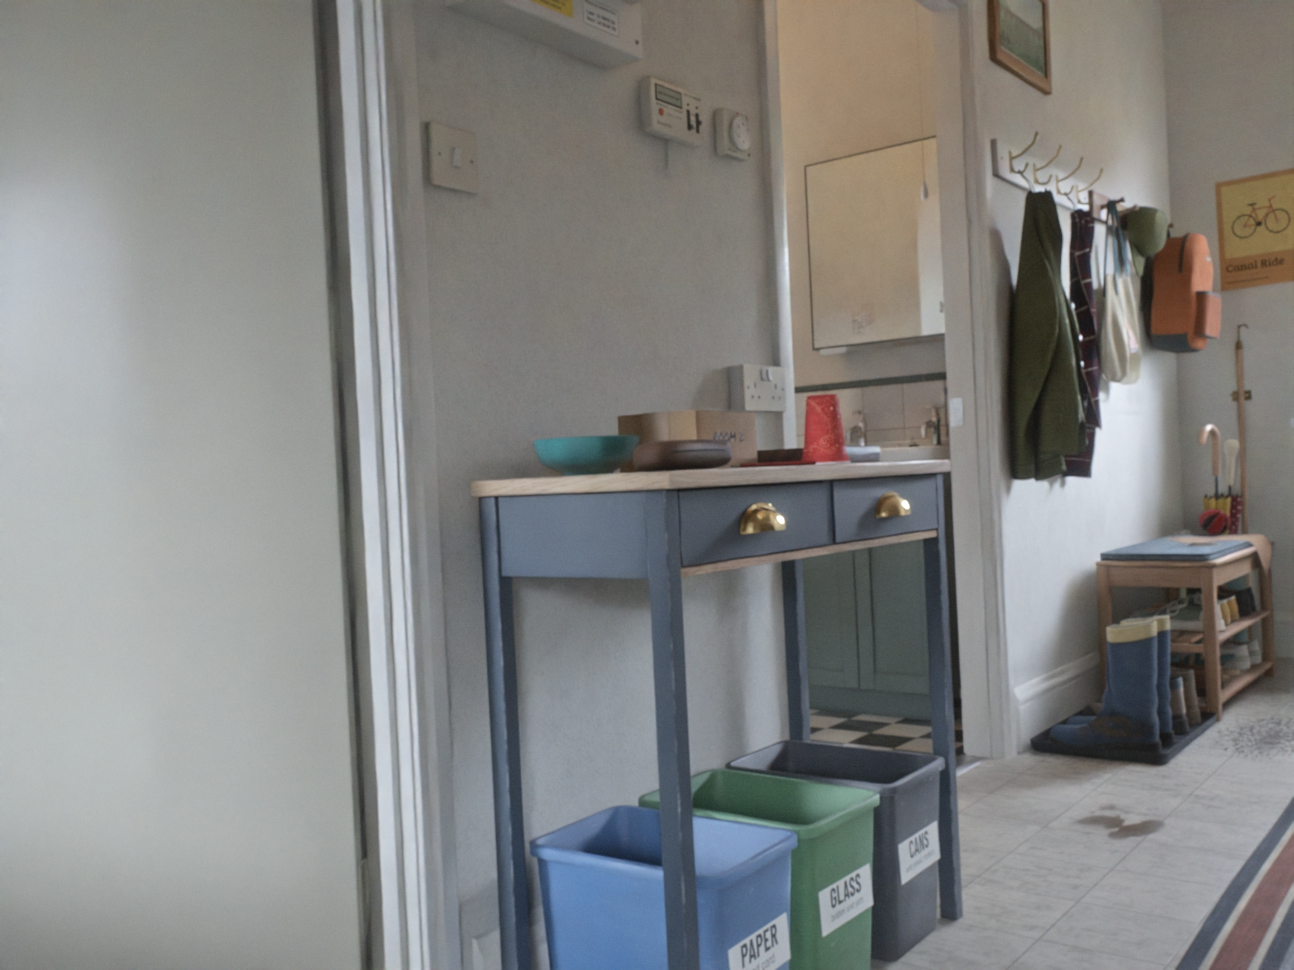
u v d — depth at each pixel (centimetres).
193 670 157.5
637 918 155.8
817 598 383.2
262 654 157.8
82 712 156.9
